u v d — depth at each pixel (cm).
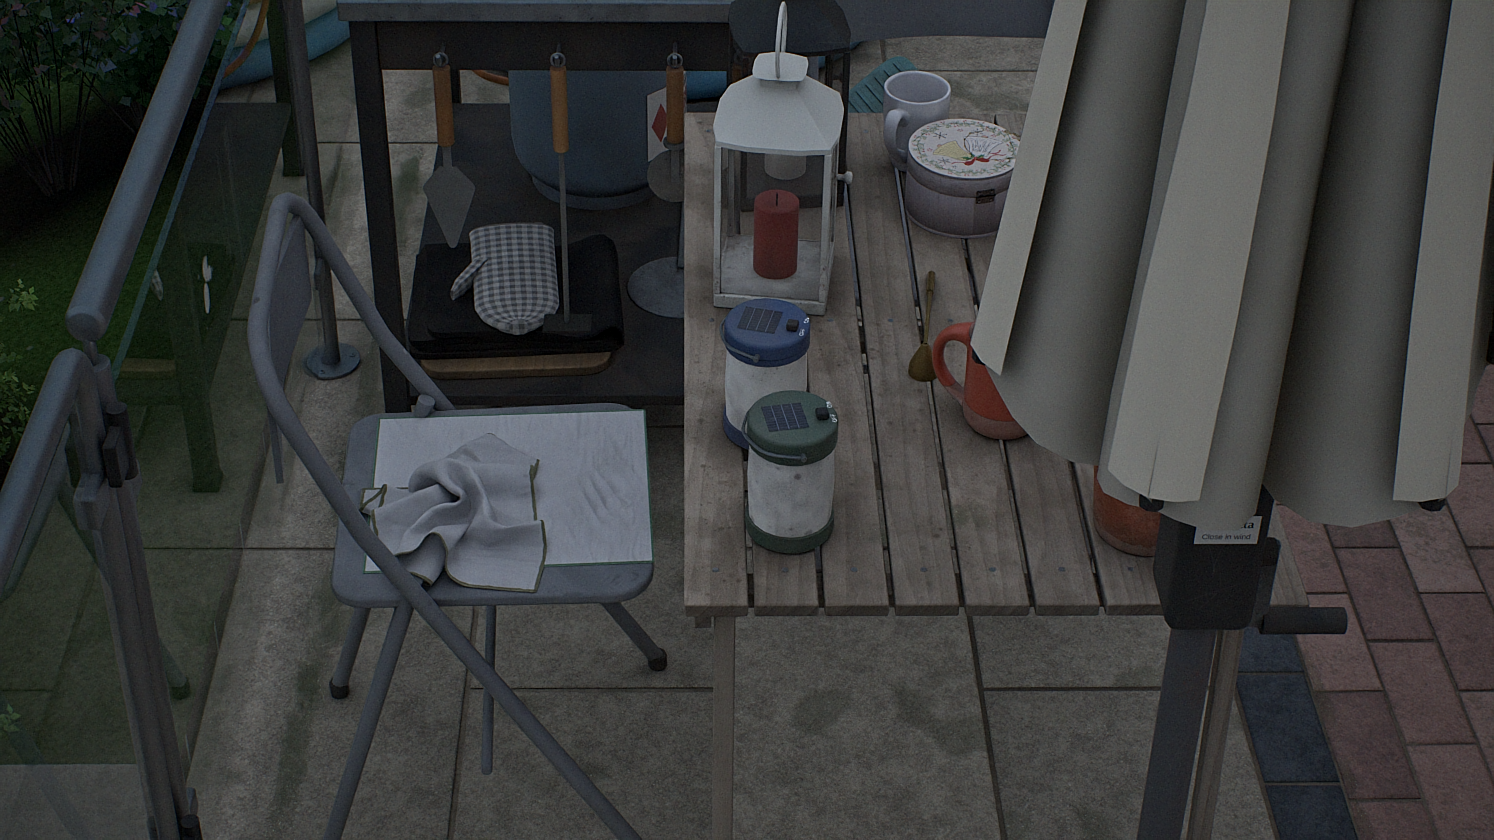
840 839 285.4
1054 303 157.8
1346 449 152.1
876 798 291.2
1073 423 161.2
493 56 300.9
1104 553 217.4
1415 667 313.0
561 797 290.6
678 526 335.5
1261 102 136.8
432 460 262.5
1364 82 140.4
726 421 230.5
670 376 340.3
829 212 243.0
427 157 423.1
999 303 159.9
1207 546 170.7
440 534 252.3
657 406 360.0
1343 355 149.2
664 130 372.8
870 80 419.0
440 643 313.9
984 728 302.5
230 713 302.1
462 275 345.1
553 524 262.2
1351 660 313.9
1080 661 313.0
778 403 214.1
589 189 373.8
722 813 236.0
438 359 339.8
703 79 437.3
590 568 256.0
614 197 378.2
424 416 278.6
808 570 214.8
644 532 261.2
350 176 417.0
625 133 368.1
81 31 637.8
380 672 257.1
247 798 289.6
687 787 292.4
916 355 239.8
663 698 305.8
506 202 380.7
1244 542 170.5
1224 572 172.2
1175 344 144.9
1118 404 153.8
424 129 431.7
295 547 330.7
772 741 299.4
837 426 212.0
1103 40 147.6
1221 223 140.5
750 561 329.4
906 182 267.1
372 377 365.3
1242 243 141.3
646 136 370.5
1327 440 152.7
